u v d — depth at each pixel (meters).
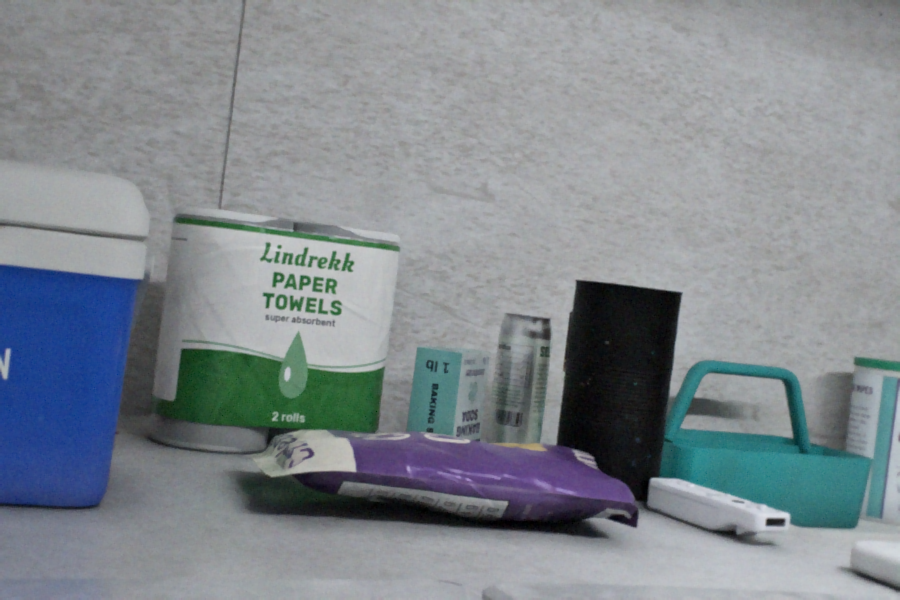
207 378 1.134
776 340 1.695
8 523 0.770
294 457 0.910
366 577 0.744
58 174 0.816
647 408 1.116
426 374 1.232
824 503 1.507
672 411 1.512
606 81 1.570
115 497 0.887
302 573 0.735
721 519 1.030
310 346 1.176
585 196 1.568
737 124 1.650
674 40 1.604
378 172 1.459
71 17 1.317
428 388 1.231
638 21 1.582
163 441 1.148
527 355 1.314
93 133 1.332
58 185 0.812
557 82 1.543
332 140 1.435
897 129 1.754
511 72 1.518
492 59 1.507
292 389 1.171
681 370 1.639
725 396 1.668
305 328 1.172
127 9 1.338
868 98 1.731
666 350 1.125
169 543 0.769
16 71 1.299
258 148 1.403
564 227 1.559
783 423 1.708
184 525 0.824
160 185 1.363
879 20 1.730
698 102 1.624
